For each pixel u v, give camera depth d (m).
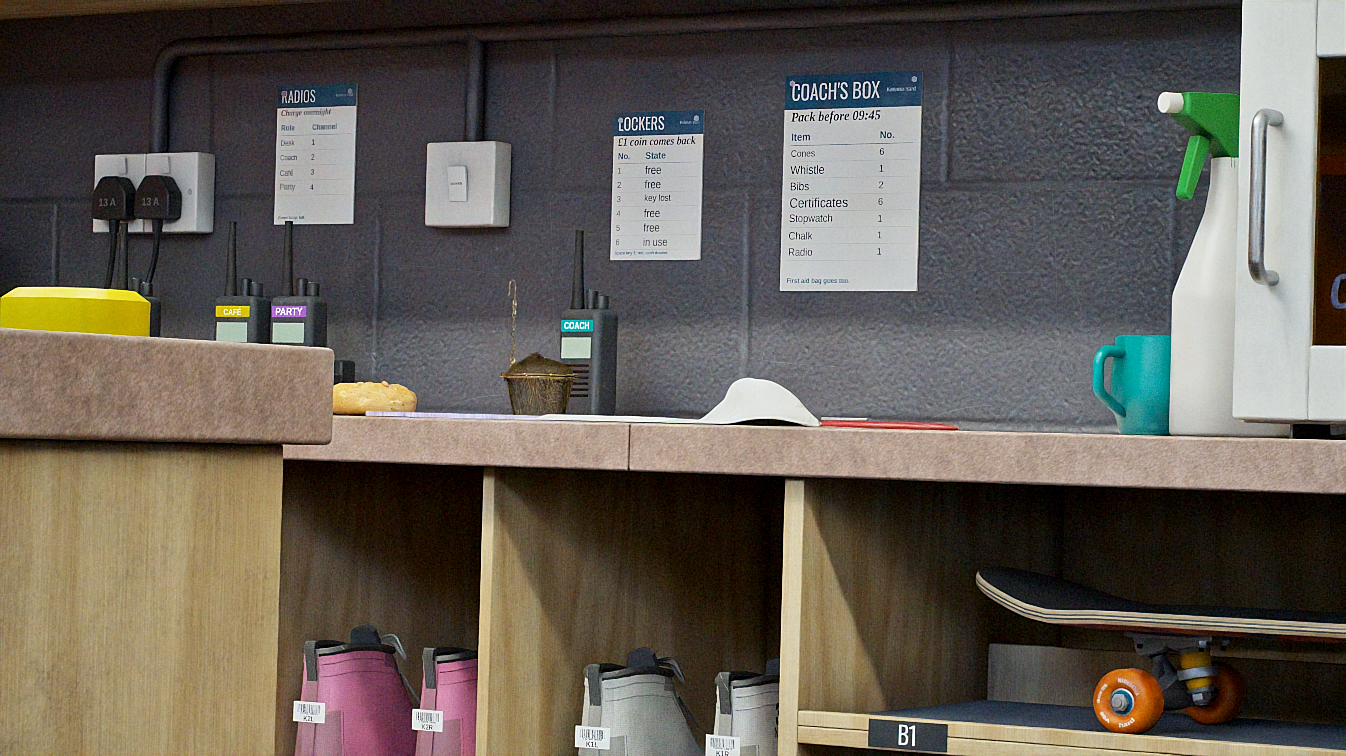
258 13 3.697
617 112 3.450
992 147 3.227
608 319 3.334
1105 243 3.163
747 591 3.291
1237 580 3.072
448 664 3.014
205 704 1.354
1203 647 2.723
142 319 1.381
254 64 3.697
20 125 3.872
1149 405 3.007
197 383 1.332
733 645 3.270
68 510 1.285
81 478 1.291
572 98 3.479
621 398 3.437
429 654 3.011
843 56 3.315
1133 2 3.134
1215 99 2.853
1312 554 3.035
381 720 3.118
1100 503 3.144
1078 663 2.986
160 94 3.742
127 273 3.654
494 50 3.532
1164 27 3.139
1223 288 2.836
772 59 3.357
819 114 3.323
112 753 1.308
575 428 2.852
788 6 3.349
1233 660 2.910
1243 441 2.540
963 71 3.246
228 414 1.348
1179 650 2.746
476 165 3.499
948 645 2.968
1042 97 3.201
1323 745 2.646
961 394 3.236
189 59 3.745
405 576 3.328
